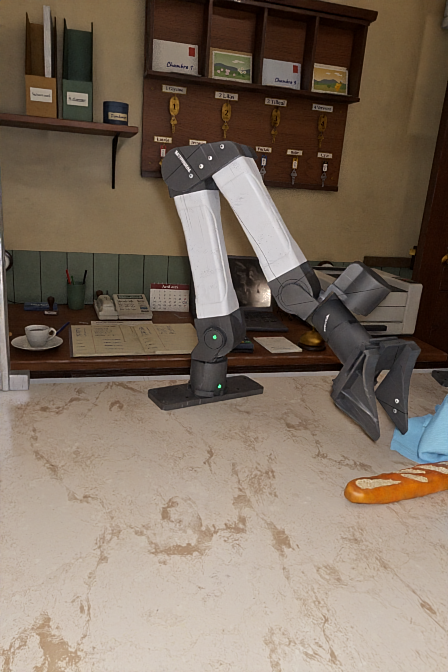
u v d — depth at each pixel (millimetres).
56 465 647
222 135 1931
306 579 491
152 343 1551
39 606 437
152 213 1967
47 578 468
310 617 448
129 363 1446
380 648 423
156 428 762
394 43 2013
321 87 1950
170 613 441
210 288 818
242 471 666
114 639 412
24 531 526
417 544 552
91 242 1940
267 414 837
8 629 414
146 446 709
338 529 567
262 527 560
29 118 1529
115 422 770
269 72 1894
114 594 456
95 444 704
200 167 752
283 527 563
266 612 449
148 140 1869
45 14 1484
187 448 712
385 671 403
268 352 1595
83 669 385
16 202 1832
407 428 712
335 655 413
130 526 546
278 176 2033
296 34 1891
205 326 829
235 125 1932
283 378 999
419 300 1837
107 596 453
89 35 1722
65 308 1918
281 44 1888
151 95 1826
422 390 993
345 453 732
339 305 773
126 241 1973
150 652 403
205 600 457
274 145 1992
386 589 486
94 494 595
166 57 1790
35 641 405
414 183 2215
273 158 2007
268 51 1884
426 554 538
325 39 1923
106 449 693
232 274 1993
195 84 1845
